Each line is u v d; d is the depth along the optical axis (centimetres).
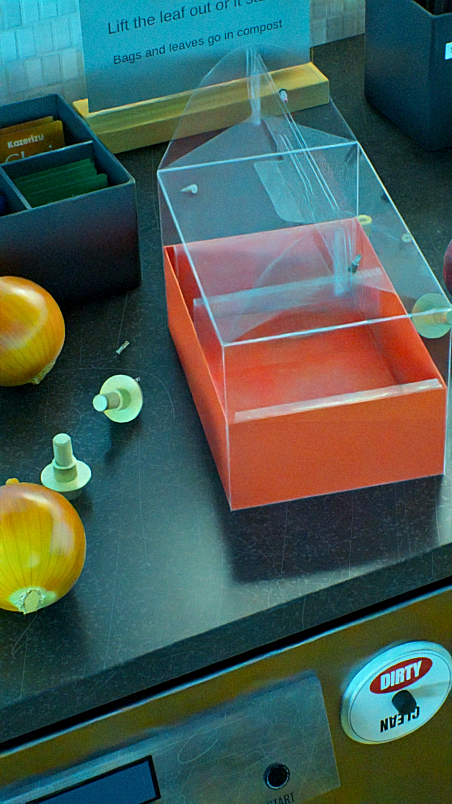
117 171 139.3
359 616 121.2
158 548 118.1
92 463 125.3
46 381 132.9
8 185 138.1
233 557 117.2
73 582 111.9
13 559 108.8
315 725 122.2
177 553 117.7
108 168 141.2
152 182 154.8
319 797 129.9
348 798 131.5
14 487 111.5
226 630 112.5
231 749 120.1
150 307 140.0
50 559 109.4
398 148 157.8
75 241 137.3
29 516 109.6
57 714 110.0
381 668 123.8
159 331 137.4
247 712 119.9
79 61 163.6
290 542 118.1
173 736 118.2
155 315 139.1
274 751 121.4
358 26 174.9
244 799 121.4
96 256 139.0
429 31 150.2
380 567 115.9
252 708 120.0
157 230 148.7
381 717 126.8
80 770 116.2
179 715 118.2
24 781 115.1
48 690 108.6
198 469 124.3
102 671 109.7
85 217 136.5
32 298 128.5
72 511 112.0
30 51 160.9
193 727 118.7
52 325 129.0
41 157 141.5
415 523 119.1
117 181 140.0
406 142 158.5
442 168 154.8
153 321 138.5
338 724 126.1
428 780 134.7
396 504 120.7
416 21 151.8
